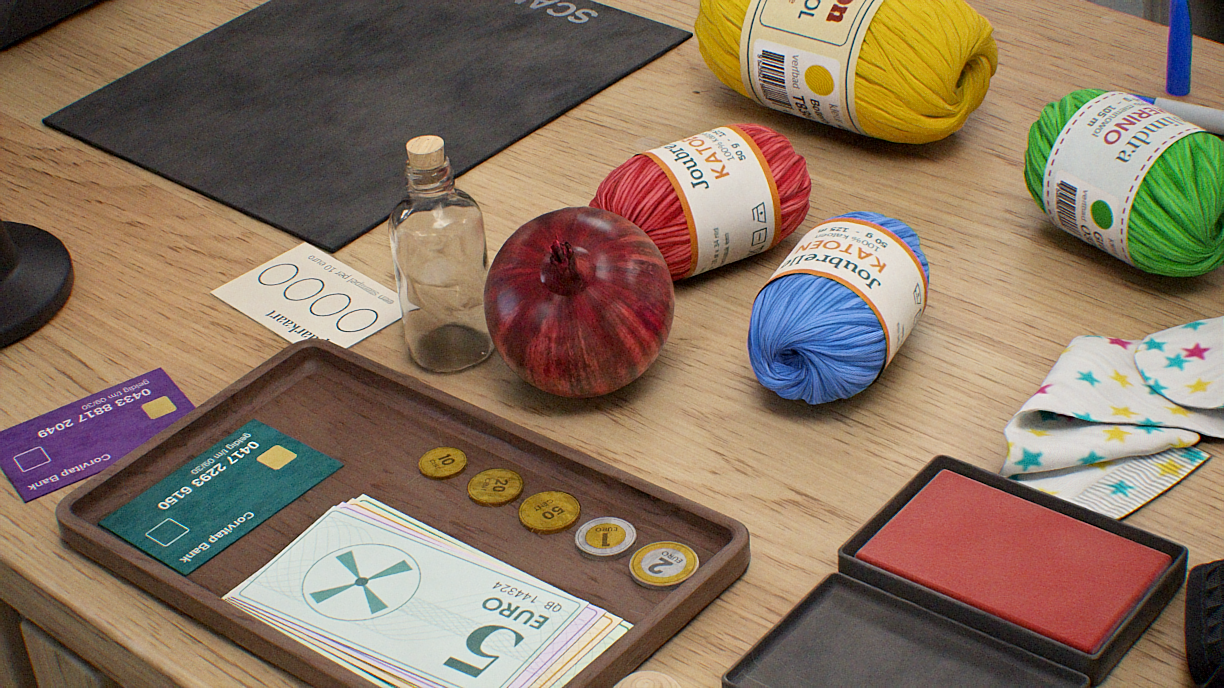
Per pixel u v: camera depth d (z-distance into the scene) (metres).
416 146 0.952
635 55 1.217
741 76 1.130
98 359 1.026
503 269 0.946
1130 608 0.817
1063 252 1.034
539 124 1.164
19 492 0.947
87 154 1.185
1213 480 0.892
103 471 0.929
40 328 1.051
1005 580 0.833
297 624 0.854
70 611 0.891
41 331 1.049
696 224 1.005
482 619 0.849
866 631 0.834
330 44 1.258
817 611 0.845
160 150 1.175
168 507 0.923
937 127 1.087
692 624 0.850
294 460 0.942
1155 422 0.907
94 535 0.895
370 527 0.898
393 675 0.829
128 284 1.076
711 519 0.874
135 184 1.154
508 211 1.102
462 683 0.821
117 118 1.209
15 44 1.303
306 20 1.285
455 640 0.840
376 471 0.934
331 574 0.877
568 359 0.936
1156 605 0.824
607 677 0.815
